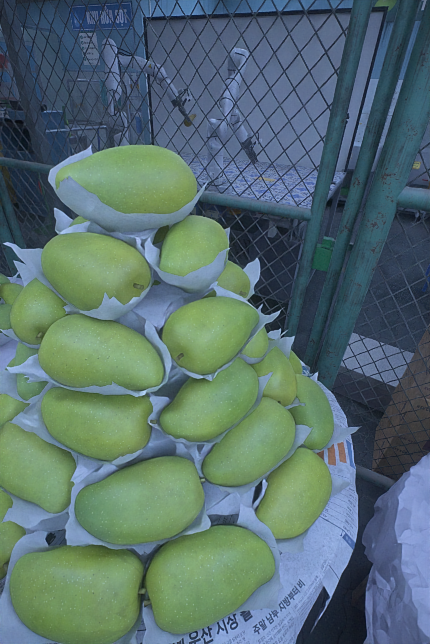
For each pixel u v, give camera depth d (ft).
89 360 1.128
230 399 1.355
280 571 1.474
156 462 1.346
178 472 1.316
